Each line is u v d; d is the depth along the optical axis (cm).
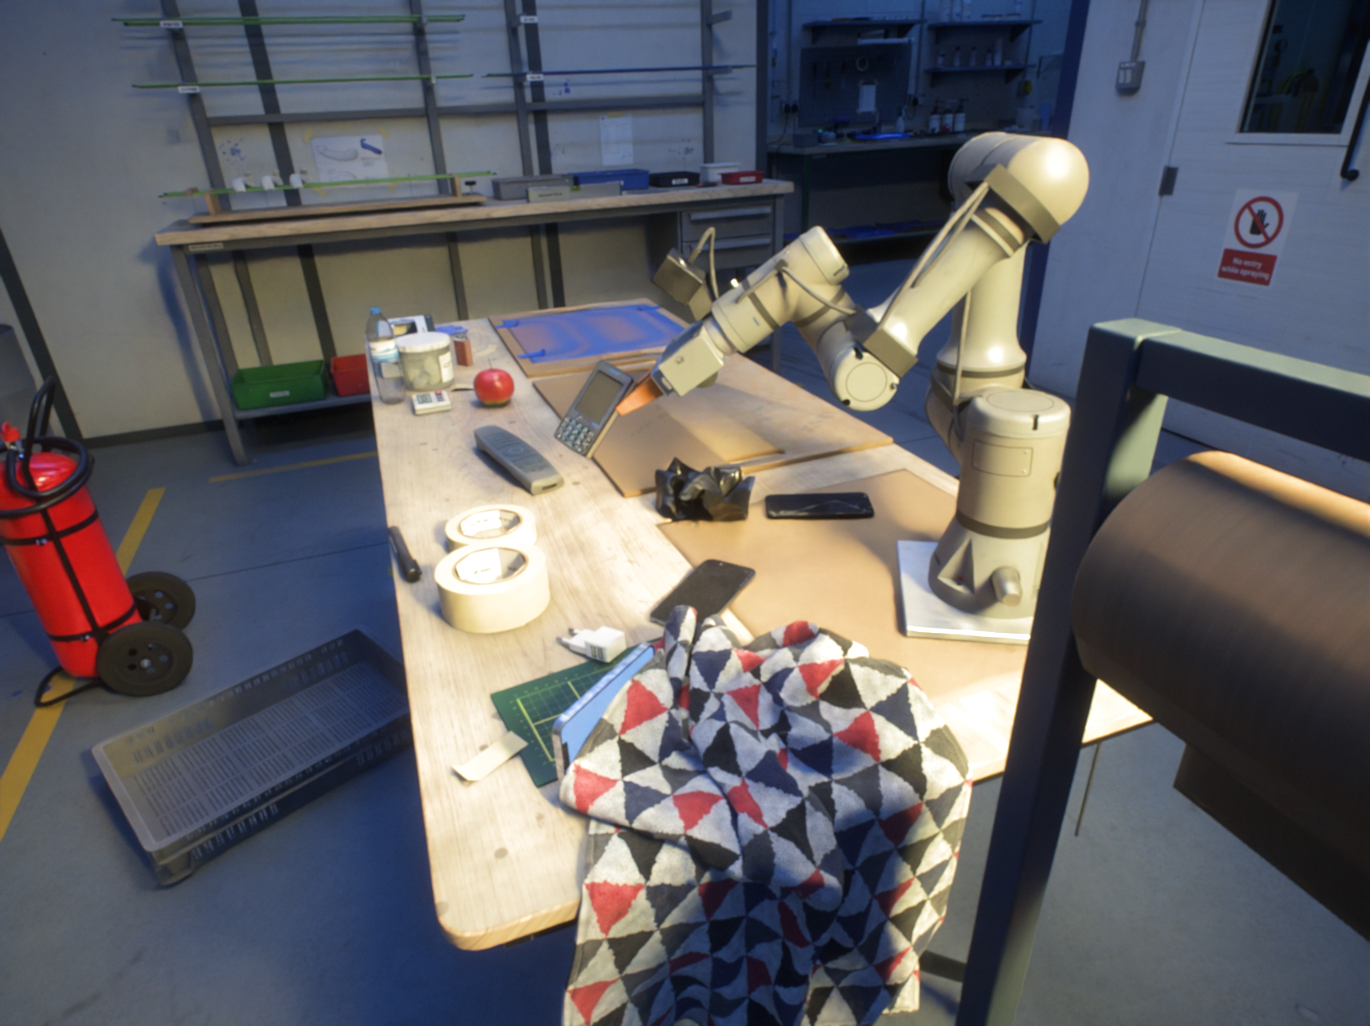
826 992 72.3
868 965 69.3
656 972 62.0
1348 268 248.1
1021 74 711.6
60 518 178.7
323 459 330.1
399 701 190.3
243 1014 124.9
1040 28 700.1
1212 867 141.3
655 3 357.7
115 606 192.7
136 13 299.2
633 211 340.5
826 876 58.1
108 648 187.3
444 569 87.5
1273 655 29.8
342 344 370.4
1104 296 332.3
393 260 363.4
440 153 348.5
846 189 698.8
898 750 64.1
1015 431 74.4
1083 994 122.4
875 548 97.0
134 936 137.8
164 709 191.7
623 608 87.9
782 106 646.3
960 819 66.9
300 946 134.9
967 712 70.9
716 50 374.5
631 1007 62.8
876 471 117.3
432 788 65.4
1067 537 43.5
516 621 85.1
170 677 196.3
